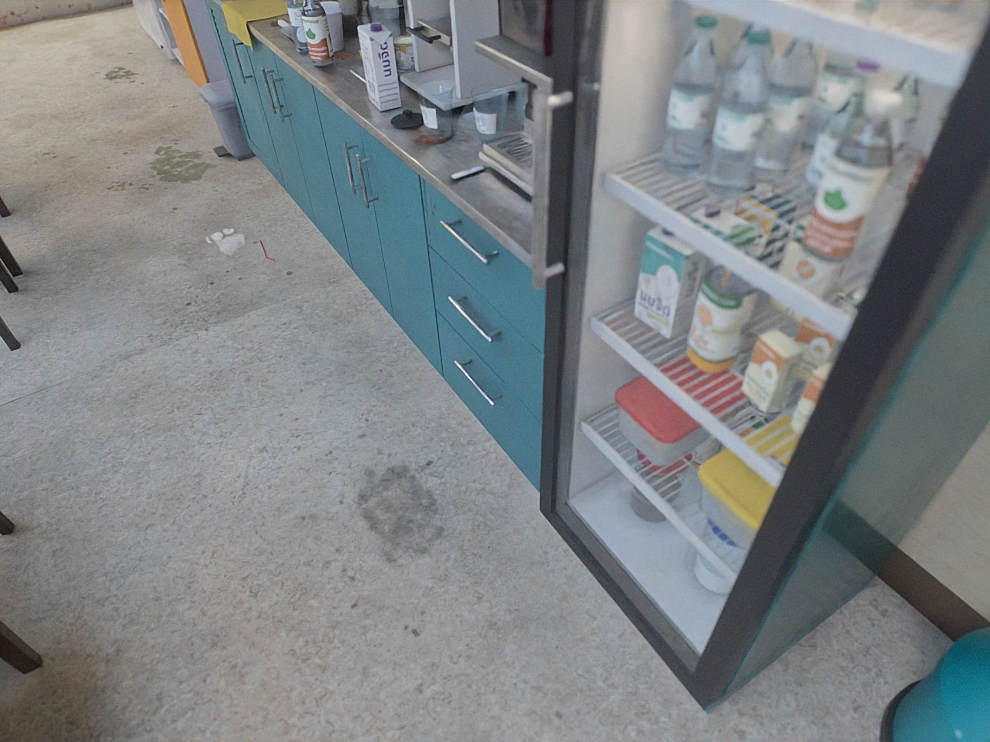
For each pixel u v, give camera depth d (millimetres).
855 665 1567
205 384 2318
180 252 2919
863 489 985
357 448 2089
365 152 1922
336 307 2605
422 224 1764
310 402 2240
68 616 1718
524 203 1429
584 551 1623
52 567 1822
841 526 1056
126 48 4881
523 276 1390
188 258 2884
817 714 1493
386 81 1750
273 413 2209
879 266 657
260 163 3501
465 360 1901
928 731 1242
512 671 1582
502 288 1500
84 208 3222
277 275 2772
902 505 1254
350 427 2153
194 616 1707
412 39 1857
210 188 3325
